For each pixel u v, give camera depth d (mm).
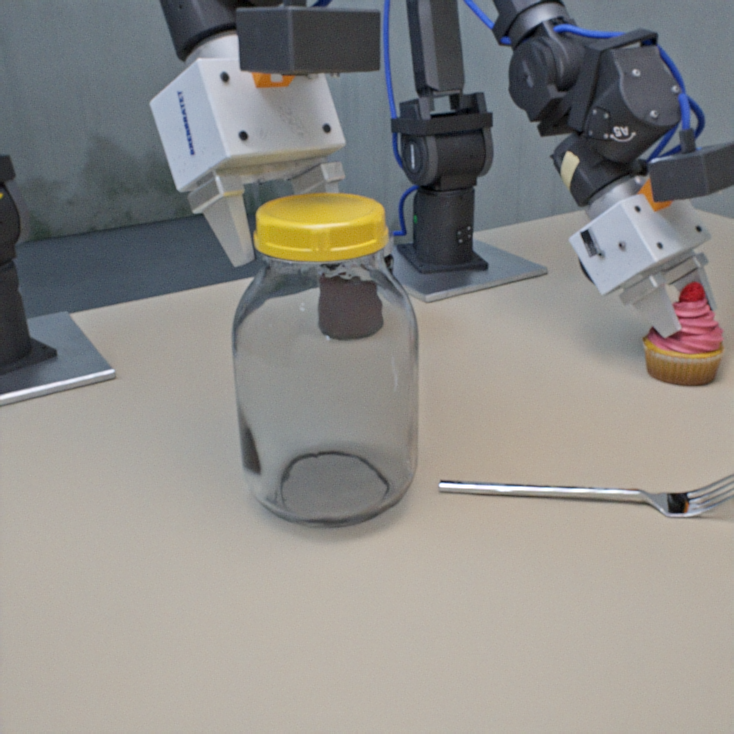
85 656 452
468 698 422
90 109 3940
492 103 2573
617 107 664
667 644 453
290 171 540
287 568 513
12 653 455
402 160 954
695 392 710
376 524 552
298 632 465
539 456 623
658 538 535
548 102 727
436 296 903
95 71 3895
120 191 4140
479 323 849
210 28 502
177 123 508
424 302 903
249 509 569
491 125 930
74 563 521
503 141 2569
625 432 653
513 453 627
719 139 1937
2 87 3729
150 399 713
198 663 446
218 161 489
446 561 517
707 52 1914
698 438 643
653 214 703
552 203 2447
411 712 415
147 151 4138
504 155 2579
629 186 713
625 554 521
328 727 408
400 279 943
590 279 756
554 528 545
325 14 451
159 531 549
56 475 610
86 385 738
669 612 475
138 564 519
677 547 527
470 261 979
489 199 2688
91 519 562
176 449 640
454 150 916
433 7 891
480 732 404
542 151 2434
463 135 923
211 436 656
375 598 488
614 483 590
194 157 504
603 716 412
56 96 3849
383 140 3140
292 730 407
